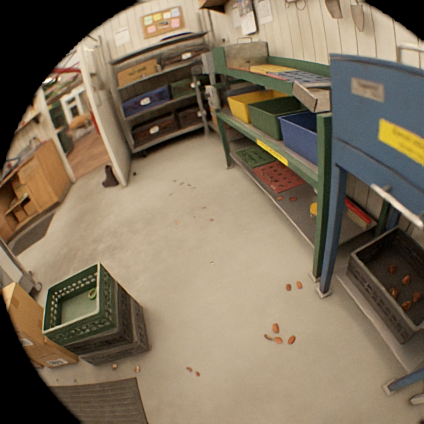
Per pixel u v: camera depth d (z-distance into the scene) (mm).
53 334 614
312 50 1004
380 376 691
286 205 1318
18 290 615
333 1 575
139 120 2793
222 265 1262
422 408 501
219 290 1147
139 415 669
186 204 1737
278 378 788
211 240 1414
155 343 958
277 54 1330
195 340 959
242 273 1204
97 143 4524
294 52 1155
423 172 324
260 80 927
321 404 671
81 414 605
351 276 856
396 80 278
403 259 879
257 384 781
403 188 387
